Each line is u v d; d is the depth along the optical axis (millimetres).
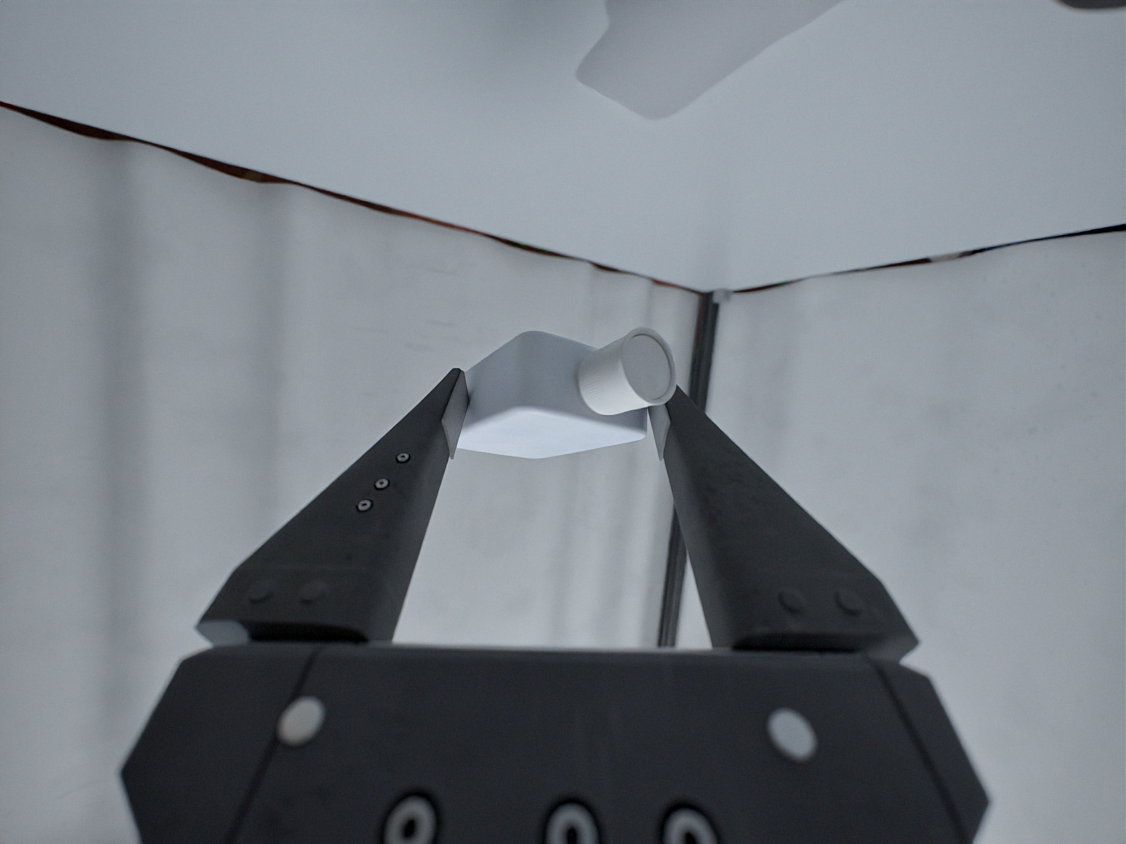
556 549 598
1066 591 360
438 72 226
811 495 533
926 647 432
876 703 64
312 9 192
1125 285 337
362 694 65
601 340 600
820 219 363
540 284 541
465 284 483
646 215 387
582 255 523
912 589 448
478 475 533
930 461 439
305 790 57
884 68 197
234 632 85
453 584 532
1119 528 338
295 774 58
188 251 364
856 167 280
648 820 54
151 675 385
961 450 411
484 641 576
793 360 552
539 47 203
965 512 406
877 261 453
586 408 141
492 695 65
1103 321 344
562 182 337
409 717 63
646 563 691
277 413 411
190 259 366
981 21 169
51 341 332
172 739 62
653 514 684
